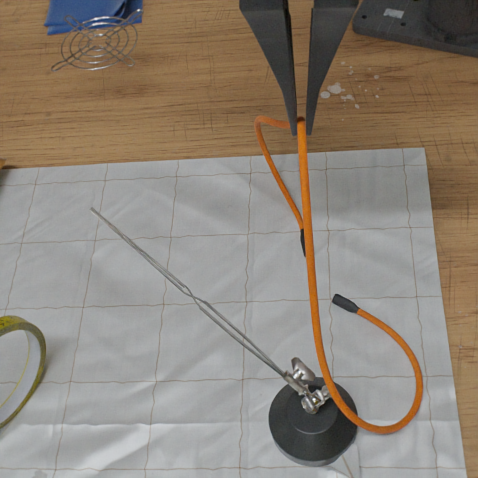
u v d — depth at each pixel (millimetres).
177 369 566
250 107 717
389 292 581
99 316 602
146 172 684
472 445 507
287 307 585
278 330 574
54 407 561
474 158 648
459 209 619
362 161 660
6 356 592
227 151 688
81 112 742
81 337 593
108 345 586
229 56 762
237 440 529
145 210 659
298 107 709
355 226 621
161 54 777
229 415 540
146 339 584
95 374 573
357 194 639
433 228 610
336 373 548
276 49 399
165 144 703
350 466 502
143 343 583
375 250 605
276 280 600
